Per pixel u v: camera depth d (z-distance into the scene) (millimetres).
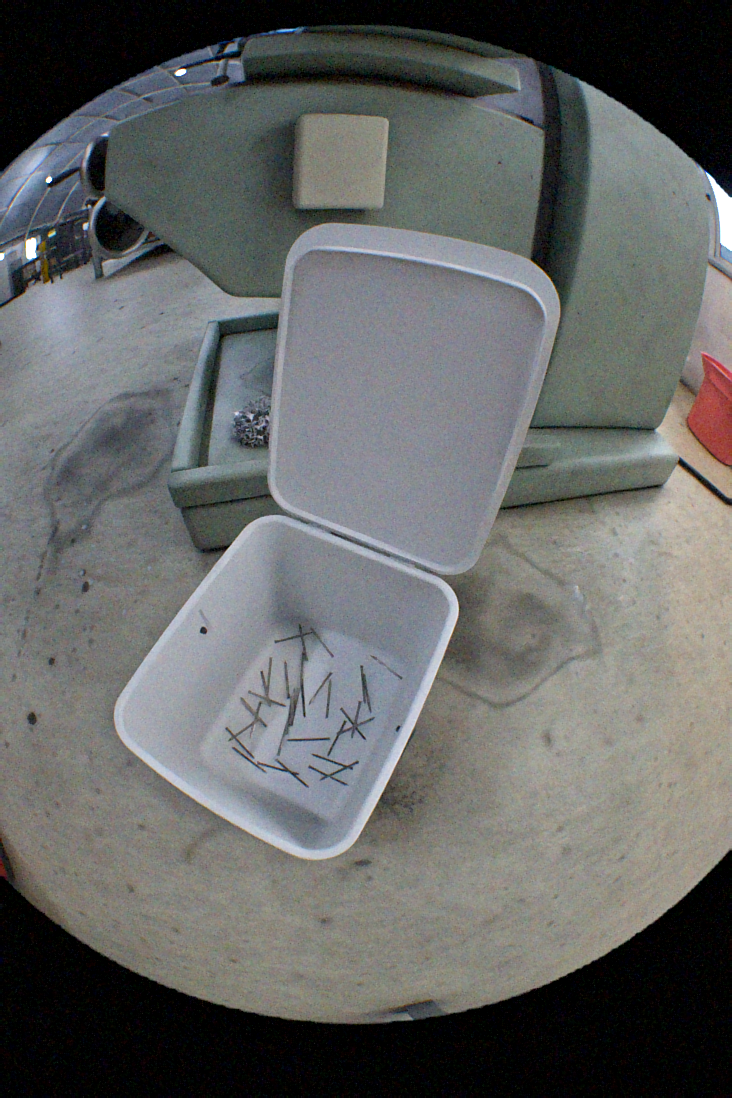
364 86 198
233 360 759
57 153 2661
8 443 753
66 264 4225
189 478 454
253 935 208
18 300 3451
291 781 360
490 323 215
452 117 244
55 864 191
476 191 345
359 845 313
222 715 401
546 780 354
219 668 372
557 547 595
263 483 480
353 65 151
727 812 188
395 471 300
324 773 366
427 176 327
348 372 274
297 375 291
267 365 741
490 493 276
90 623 463
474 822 327
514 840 304
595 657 463
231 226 343
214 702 380
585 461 599
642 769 335
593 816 305
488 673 456
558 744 385
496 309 209
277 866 287
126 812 298
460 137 273
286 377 296
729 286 705
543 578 554
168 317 1270
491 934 204
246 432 554
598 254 377
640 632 485
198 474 459
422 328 236
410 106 231
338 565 373
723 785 247
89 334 1260
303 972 166
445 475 284
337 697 432
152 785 333
